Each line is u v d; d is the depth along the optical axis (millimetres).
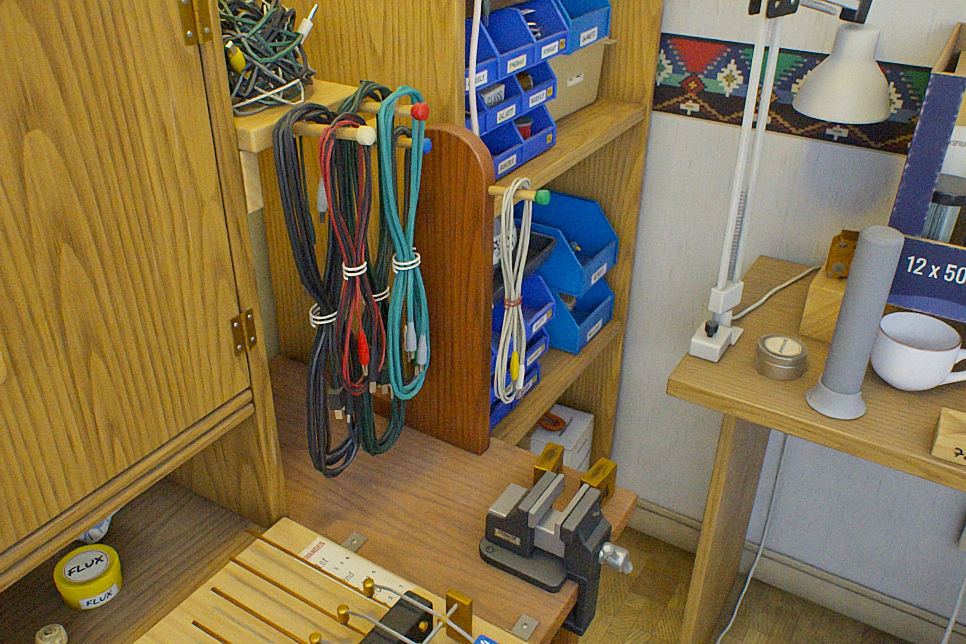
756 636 1594
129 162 592
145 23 572
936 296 962
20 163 524
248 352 754
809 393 1036
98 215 582
